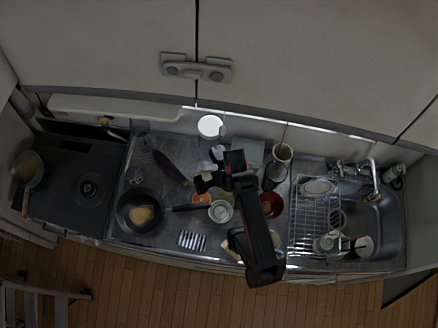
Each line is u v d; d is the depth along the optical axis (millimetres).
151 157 1162
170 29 298
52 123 1234
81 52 338
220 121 975
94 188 1097
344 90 346
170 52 333
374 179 965
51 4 254
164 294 1664
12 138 1127
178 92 407
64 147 1289
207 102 417
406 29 227
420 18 205
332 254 928
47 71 377
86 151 1307
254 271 597
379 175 1203
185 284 1707
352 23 247
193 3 262
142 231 1020
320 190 1092
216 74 340
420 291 1696
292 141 1130
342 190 1275
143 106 478
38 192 1086
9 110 1061
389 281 1838
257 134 1123
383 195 1229
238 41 305
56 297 1308
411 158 1079
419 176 1050
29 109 1102
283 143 1072
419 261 915
